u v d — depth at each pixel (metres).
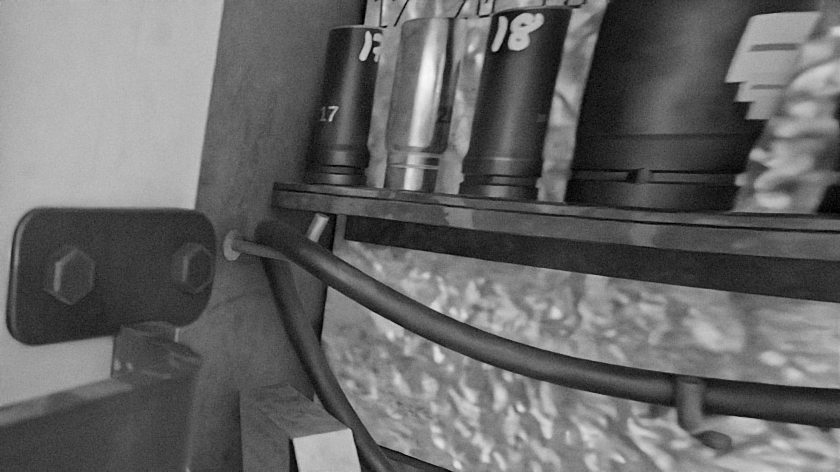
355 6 0.439
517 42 0.332
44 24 0.176
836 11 0.312
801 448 0.319
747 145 0.294
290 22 0.405
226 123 0.387
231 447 0.435
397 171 0.375
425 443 0.414
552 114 0.365
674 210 0.295
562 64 0.361
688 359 0.335
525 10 0.330
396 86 0.374
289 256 0.355
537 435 0.374
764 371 0.322
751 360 0.324
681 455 0.338
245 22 0.383
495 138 0.339
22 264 0.182
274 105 0.409
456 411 0.401
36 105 0.179
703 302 0.331
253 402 0.363
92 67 0.188
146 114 0.206
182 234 0.216
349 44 0.391
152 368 0.175
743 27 0.285
